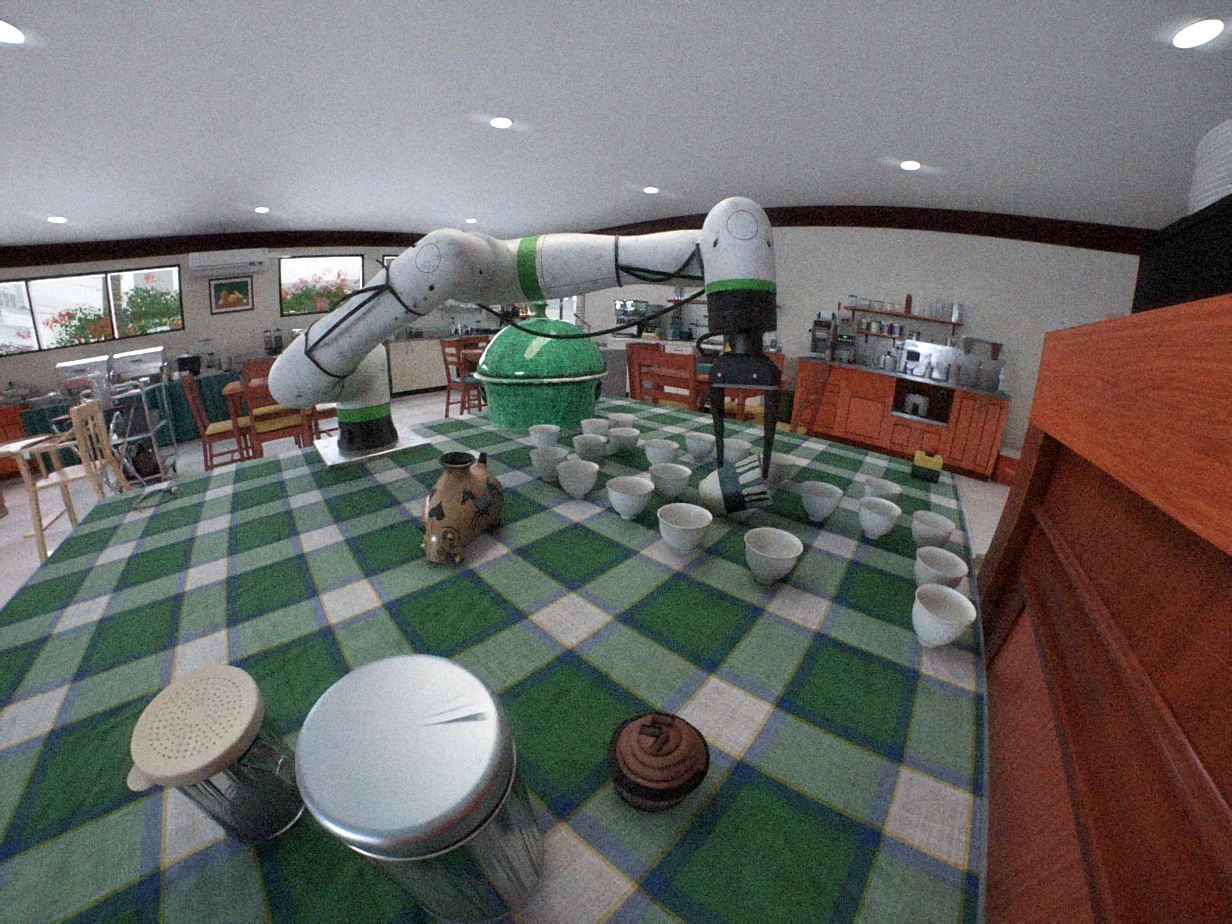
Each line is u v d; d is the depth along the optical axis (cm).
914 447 323.5
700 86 179.8
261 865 11.6
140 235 252.7
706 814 18.9
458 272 50.4
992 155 161.4
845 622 35.9
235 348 399.7
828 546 50.9
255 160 201.2
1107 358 23.8
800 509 62.4
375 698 12.3
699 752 19.7
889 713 24.4
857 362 392.3
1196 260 17.8
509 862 11.5
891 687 26.9
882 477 77.5
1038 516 40.6
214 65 97.3
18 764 9.4
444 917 11.4
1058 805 15.9
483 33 129.5
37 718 12.4
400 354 544.0
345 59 126.6
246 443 264.9
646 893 14.2
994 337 280.7
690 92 188.1
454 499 45.3
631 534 54.4
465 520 45.2
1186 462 12.4
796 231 398.7
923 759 19.6
